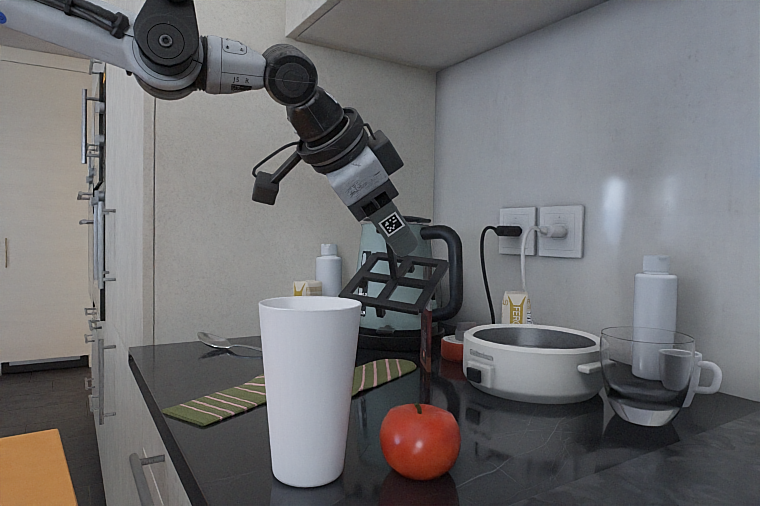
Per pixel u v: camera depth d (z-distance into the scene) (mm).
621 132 746
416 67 1092
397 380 664
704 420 532
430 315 702
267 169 933
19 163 3681
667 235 689
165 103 837
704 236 648
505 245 934
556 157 847
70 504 457
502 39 926
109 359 1513
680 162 674
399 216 529
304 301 435
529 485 388
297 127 466
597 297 781
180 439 462
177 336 862
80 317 3924
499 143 959
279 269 952
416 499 365
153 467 731
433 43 952
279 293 954
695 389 565
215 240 889
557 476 403
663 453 439
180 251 859
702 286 650
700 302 652
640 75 721
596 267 783
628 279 738
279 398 372
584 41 799
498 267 962
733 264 619
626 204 740
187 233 864
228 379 653
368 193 485
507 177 942
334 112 464
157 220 838
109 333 1506
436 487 383
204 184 875
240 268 914
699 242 653
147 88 413
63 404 3120
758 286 596
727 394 623
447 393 613
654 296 628
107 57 387
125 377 1085
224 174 892
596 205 783
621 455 444
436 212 1123
